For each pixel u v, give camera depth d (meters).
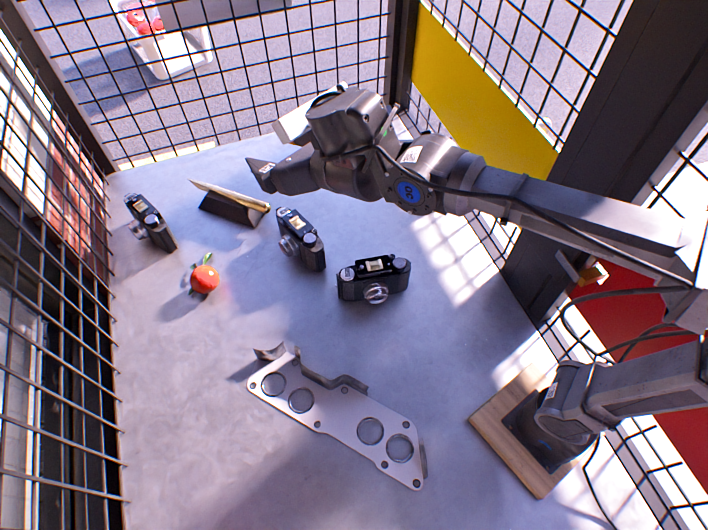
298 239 0.775
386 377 0.702
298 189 0.513
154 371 0.713
